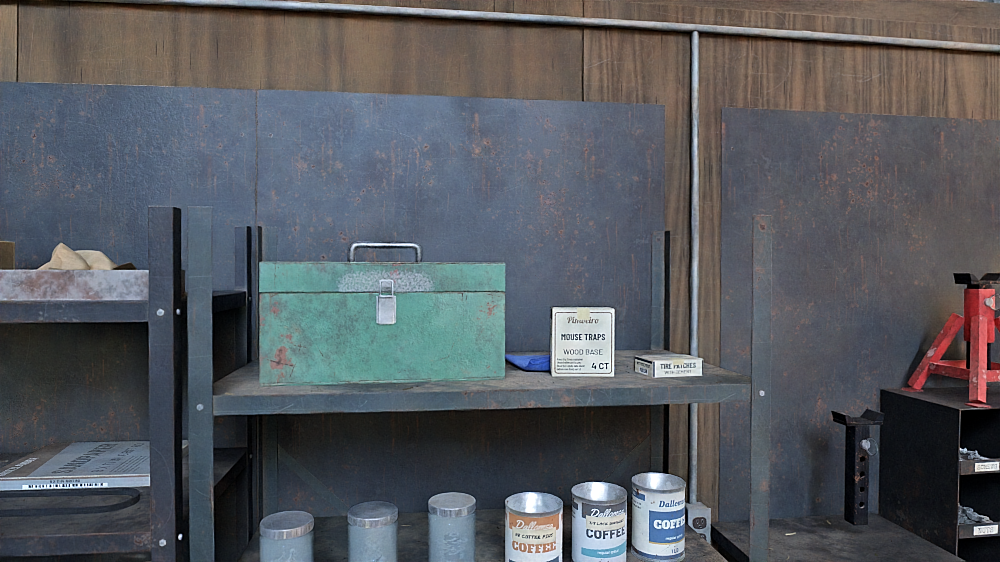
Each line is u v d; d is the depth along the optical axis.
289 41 1.402
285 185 1.401
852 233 1.584
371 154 1.425
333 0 1.413
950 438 1.382
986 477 1.447
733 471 1.548
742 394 1.061
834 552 1.369
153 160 1.364
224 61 1.384
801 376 1.569
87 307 0.924
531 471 1.481
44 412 1.339
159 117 1.364
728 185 1.538
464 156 1.453
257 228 1.360
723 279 1.539
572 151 1.486
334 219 1.416
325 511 1.419
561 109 1.482
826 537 1.448
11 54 1.326
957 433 1.364
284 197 1.401
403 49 1.435
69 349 1.345
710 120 1.534
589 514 1.138
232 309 1.389
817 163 1.569
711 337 1.540
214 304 1.143
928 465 1.442
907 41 1.576
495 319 1.092
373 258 1.428
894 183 1.598
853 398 1.589
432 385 1.041
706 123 1.533
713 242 1.538
